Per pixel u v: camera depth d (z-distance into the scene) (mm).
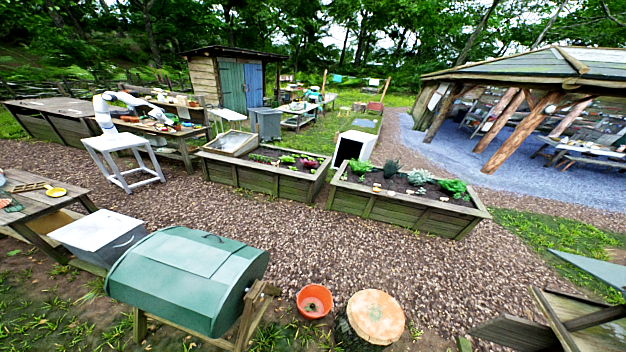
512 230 2745
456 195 2527
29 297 1511
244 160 2723
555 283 2059
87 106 3622
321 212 2702
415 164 4455
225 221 2390
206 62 4772
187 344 1356
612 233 2901
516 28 17663
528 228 2820
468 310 1733
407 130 7109
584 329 788
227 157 2755
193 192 2823
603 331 788
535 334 928
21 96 4678
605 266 784
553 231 2812
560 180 4436
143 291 901
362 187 2390
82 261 1691
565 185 4228
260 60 6370
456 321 1645
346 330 1289
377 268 2017
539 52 5616
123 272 943
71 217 1843
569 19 13981
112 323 1419
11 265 1706
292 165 2830
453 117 9926
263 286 1052
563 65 3560
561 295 902
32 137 3843
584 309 861
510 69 3818
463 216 2257
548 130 9181
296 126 5410
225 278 912
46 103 3548
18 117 3602
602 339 762
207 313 843
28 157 3223
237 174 2875
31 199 1548
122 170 3146
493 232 2671
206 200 2699
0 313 1407
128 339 1349
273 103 8773
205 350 1337
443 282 1948
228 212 2533
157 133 2866
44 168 2996
